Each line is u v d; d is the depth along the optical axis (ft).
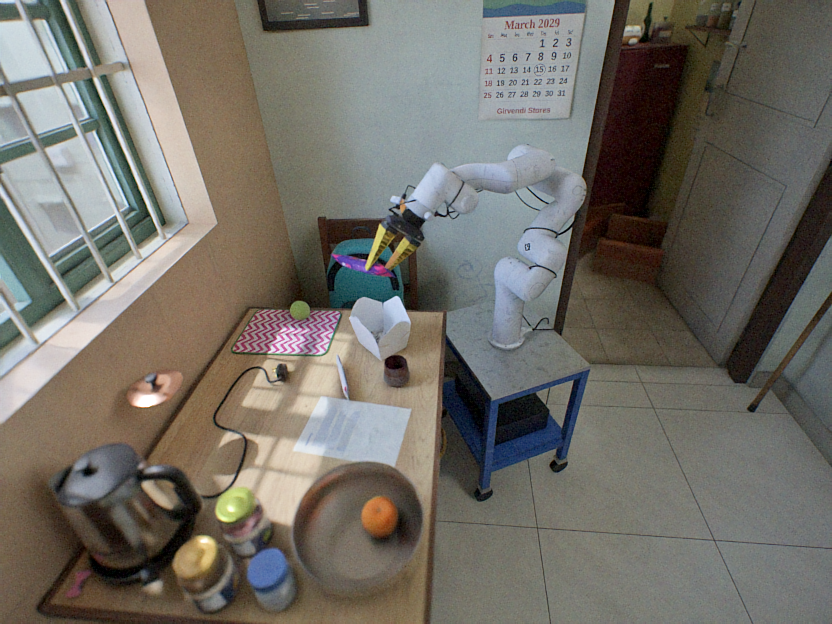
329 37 4.544
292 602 2.396
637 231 9.979
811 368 5.990
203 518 2.815
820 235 5.331
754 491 5.380
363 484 2.862
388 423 3.376
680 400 6.608
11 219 2.830
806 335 5.491
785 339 6.204
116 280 3.365
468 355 4.815
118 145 3.702
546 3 4.191
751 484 5.457
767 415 6.309
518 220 5.533
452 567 4.818
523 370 4.586
